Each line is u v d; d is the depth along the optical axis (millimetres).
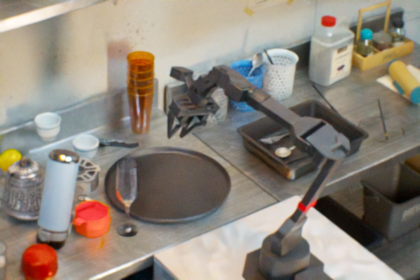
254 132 3387
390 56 3864
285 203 3073
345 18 3881
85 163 3134
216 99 3425
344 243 2931
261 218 3011
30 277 2751
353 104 3619
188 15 3424
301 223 2724
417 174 4027
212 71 2663
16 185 2900
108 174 3143
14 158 3115
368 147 3408
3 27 2656
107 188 3098
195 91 2721
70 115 3276
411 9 4088
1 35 3032
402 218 3934
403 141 3444
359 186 4272
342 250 2906
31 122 3199
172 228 2970
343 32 3856
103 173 3171
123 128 3373
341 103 3621
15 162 2931
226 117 3522
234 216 3025
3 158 3119
